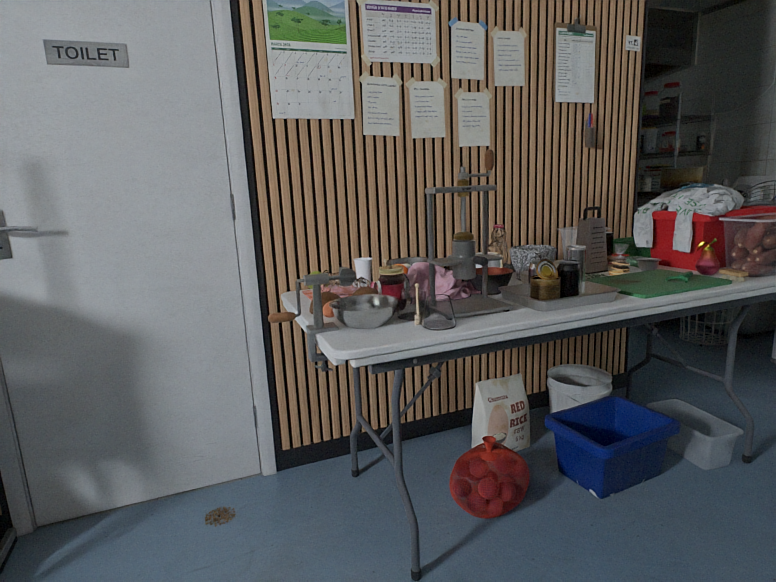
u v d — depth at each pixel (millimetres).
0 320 1572
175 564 1525
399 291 1437
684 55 4606
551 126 2212
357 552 1542
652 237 1981
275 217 1827
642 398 2513
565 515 1669
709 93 4581
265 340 1890
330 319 1409
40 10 1474
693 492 1759
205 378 1839
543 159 2227
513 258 1811
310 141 1837
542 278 1405
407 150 1970
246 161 1753
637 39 2286
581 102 2218
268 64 1721
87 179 1592
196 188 1715
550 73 2149
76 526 1722
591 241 1878
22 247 1560
